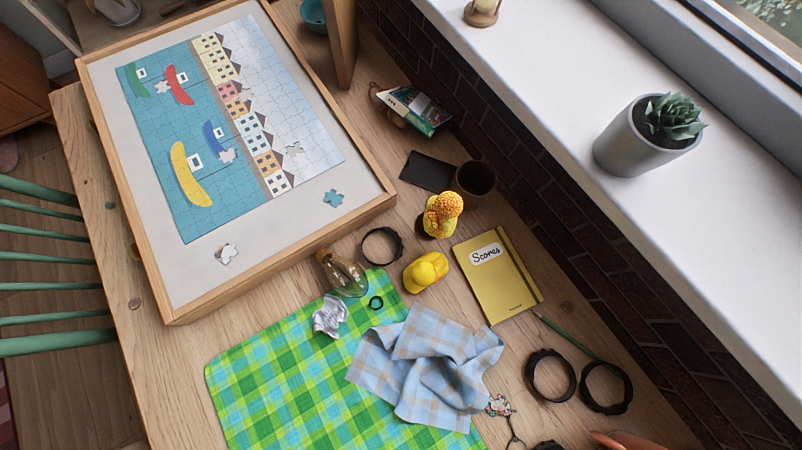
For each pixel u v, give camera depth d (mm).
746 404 510
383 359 471
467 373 429
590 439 440
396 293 506
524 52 439
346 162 540
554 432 443
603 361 463
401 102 562
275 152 544
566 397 448
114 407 1094
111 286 513
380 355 473
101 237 542
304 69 613
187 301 460
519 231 546
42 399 1102
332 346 479
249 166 535
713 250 341
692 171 374
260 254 484
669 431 444
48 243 1299
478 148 835
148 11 1348
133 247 499
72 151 601
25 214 1343
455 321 495
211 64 613
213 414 450
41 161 1433
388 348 472
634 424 447
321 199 516
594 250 642
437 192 568
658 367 651
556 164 612
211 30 644
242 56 620
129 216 496
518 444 438
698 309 336
